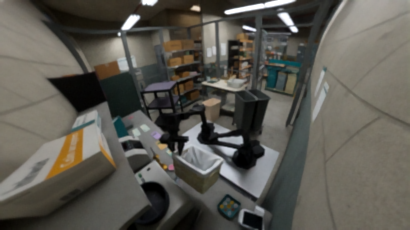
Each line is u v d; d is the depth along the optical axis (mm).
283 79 3876
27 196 205
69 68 1089
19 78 474
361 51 359
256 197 654
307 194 314
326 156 308
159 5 3060
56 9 2771
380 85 229
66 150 279
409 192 140
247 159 713
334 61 584
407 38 250
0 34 608
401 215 140
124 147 847
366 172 177
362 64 317
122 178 303
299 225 275
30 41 778
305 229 248
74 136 337
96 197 249
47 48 919
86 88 758
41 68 643
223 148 1043
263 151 911
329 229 196
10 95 397
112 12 2908
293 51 7660
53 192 223
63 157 257
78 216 220
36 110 426
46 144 310
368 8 526
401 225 138
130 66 2461
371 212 157
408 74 202
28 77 514
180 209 489
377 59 277
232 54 4459
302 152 658
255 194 667
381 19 374
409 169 146
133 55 4696
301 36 6786
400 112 178
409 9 304
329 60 712
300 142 880
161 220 422
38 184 206
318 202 246
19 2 1272
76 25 3016
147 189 549
